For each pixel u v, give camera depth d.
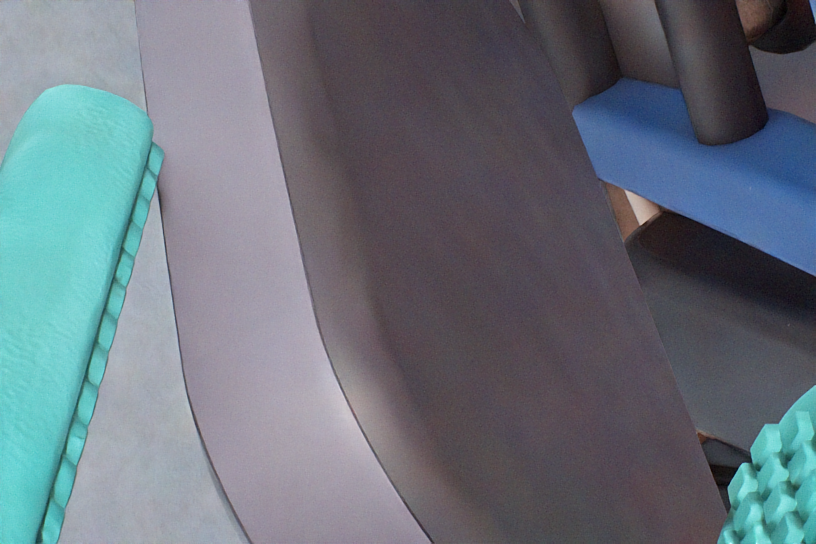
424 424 0.115
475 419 0.124
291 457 0.113
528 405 0.136
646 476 0.155
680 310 0.368
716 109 0.327
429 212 0.141
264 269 0.120
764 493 0.139
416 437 0.114
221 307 0.120
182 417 0.389
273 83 0.133
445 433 0.117
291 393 0.114
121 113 0.125
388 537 0.112
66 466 0.097
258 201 0.125
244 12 0.140
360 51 0.150
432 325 0.127
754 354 0.356
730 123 0.328
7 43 0.355
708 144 0.332
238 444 0.114
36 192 0.114
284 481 0.113
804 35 0.336
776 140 0.325
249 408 0.114
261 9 0.140
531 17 0.358
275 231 0.122
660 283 0.370
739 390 0.366
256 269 0.121
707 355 0.368
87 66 0.367
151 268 0.381
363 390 0.114
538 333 0.150
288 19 0.139
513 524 0.119
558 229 0.177
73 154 0.119
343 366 0.114
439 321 0.129
